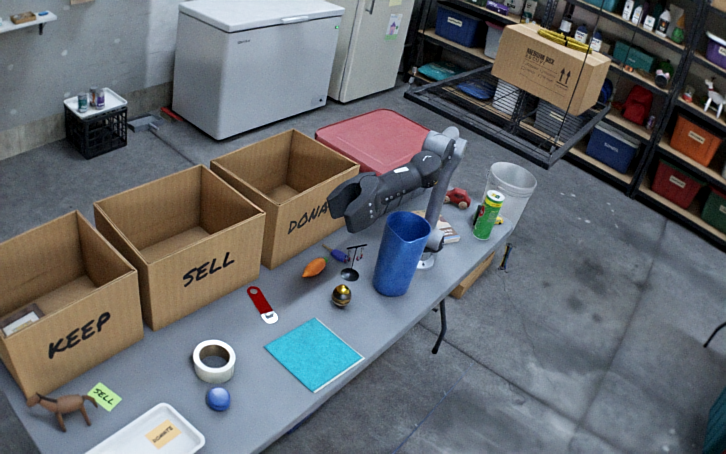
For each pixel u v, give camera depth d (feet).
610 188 14.030
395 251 5.031
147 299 4.200
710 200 12.502
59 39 9.744
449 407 7.157
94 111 10.357
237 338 4.546
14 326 3.887
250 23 10.884
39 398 3.047
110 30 10.697
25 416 3.274
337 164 6.032
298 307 5.021
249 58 11.399
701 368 8.380
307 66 13.086
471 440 6.700
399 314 5.191
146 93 12.388
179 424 3.648
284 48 12.118
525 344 8.469
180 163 11.062
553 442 6.782
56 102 10.403
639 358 8.484
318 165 6.213
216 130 11.772
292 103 13.330
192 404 3.858
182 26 11.457
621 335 8.966
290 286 5.239
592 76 8.659
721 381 8.096
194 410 3.815
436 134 4.310
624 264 10.978
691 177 12.642
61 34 9.726
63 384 3.639
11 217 8.456
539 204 12.474
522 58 9.333
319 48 13.104
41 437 3.177
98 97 10.257
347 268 5.607
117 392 3.755
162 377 4.002
